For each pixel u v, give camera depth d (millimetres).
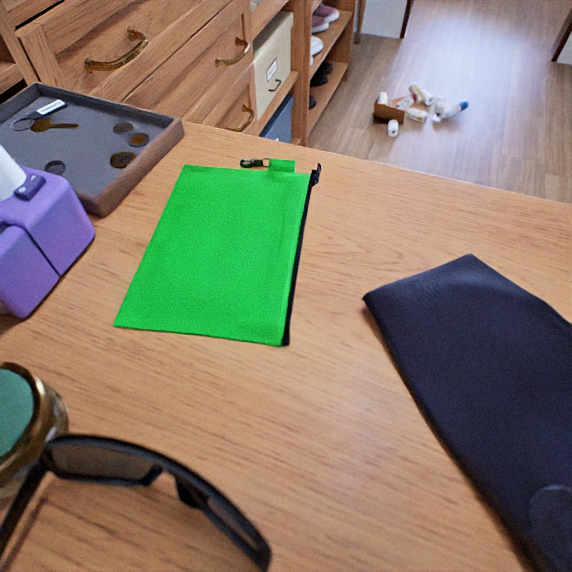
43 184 322
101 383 300
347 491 257
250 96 1150
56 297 344
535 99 2155
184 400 292
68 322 330
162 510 252
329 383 298
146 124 473
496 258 365
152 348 316
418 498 254
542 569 222
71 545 241
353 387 296
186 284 342
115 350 315
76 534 245
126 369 306
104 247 376
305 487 259
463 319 316
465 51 2462
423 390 284
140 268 358
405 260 364
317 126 2030
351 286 348
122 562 236
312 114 1917
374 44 2522
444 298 327
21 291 314
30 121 479
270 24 1352
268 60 1328
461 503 253
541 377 287
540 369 291
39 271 325
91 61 594
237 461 268
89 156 440
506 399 278
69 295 345
